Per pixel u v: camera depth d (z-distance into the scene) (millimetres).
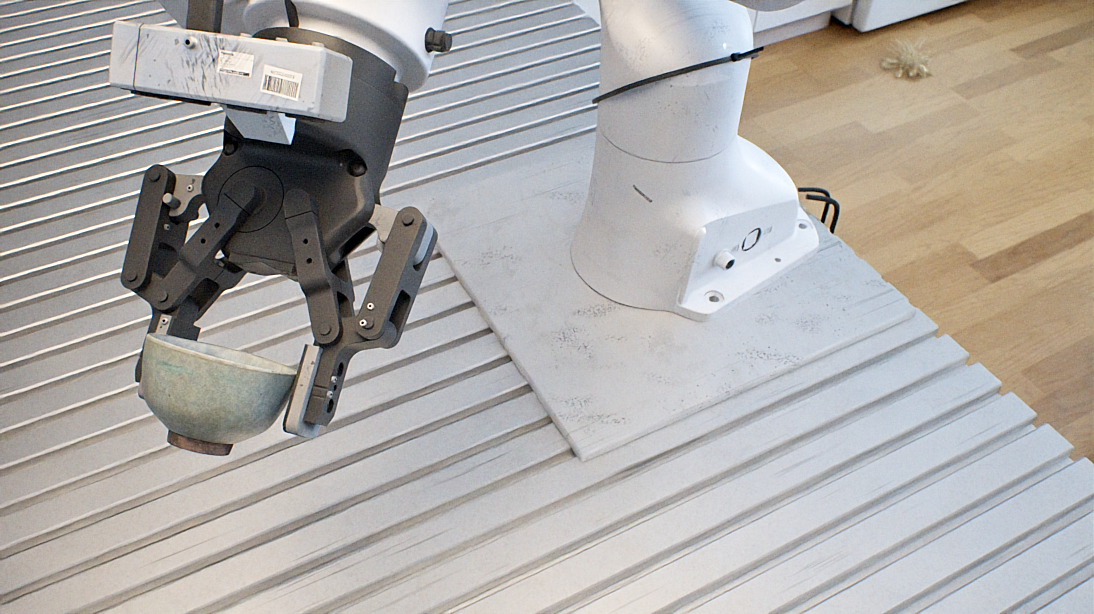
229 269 431
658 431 710
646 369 740
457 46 1100
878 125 2365
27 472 679
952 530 653
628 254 764
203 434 375
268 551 636
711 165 710
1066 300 1932
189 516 655
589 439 692
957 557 639
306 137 396
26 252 851
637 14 649
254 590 624
